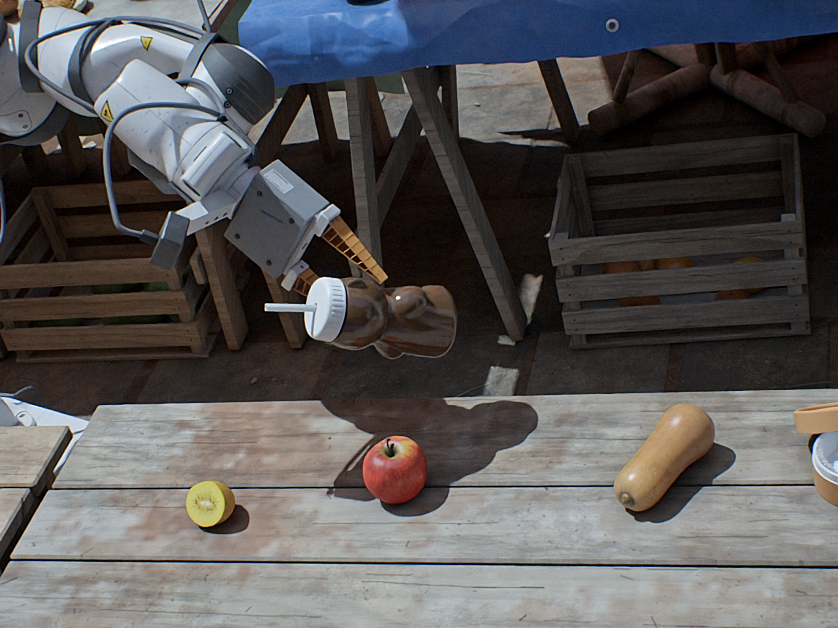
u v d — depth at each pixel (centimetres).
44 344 344.3
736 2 259.1
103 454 185.7
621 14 264.8
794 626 143.6
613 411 173.1
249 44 283.9
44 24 198.2
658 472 157.7
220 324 345.0
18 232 352.0
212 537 169.8
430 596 156.1
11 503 186.8
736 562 151.6
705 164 318.7
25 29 197.8
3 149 384.5
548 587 153.8
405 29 275.5
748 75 374.2
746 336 304.9
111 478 181.8
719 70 378.6
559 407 175.5
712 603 147.8
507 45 271.1
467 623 152.2
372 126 386.1
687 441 160.1
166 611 162.1
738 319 301.8
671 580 151.2
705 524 156.3
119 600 164.9
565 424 173.0
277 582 162.2
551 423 173.6
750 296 314.1
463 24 272.5
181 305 329.1
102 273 328.5
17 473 191.3
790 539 152.3
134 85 170.3
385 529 165.2
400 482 164.8
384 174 334.1
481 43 272.9
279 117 367.0
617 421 171.6
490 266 308.7
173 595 163.8
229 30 392.7
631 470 157.9
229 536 169.4
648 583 151.5
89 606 165.1
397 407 181.5
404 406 181.4
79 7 301.5
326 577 161.3
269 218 169.1
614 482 159.2
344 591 159.1
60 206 360.9
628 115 375.9
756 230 289.5
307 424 182.4
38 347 345.3
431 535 163.1
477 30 272.3
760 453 162.9
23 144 212.2
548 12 267.8
